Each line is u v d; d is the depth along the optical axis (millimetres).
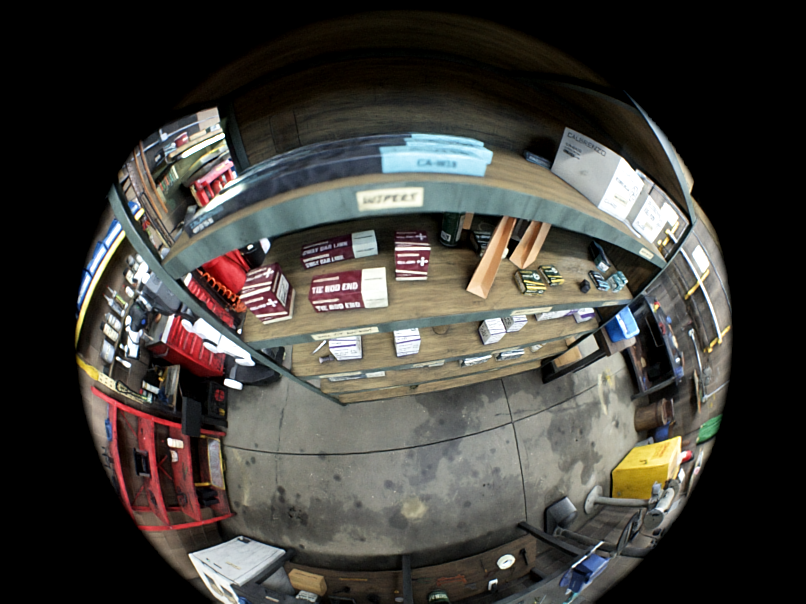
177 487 539
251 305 402
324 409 1518
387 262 581
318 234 659
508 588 492
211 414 1180
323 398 1559
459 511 1144
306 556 849
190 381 1264
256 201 192
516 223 617
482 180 214
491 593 503
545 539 640
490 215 739
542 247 669
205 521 513
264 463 1248
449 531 1057
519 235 650
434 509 1162
